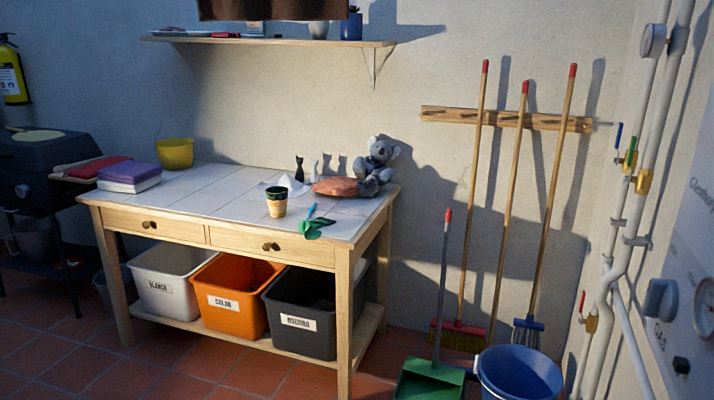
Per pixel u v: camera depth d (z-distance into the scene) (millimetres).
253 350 2111
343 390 1753
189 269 2401
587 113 1680
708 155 457
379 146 1896
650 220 1092
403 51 1822
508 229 1799
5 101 2503
